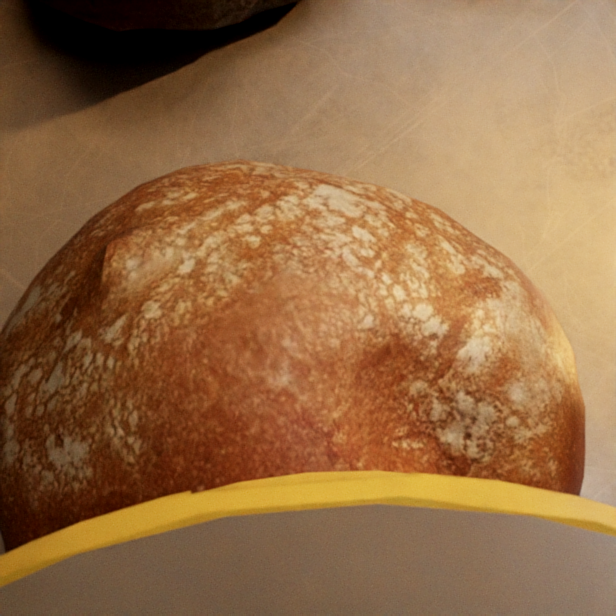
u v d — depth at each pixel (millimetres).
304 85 269
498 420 179
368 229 184
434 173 258
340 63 271
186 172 200
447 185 256
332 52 273
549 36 274
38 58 273
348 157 260
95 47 274
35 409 184
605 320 241
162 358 171
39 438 181
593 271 246
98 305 181
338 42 274
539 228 251
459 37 274
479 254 191
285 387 168
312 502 51
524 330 185
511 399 180
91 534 53
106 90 269
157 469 168
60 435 177
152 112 266
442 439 177
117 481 170
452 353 177
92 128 264
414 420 176
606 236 250
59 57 273
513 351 181
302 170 204
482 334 179
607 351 238
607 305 243
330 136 262
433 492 52
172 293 176
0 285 247
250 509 51
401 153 260
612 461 228
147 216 191
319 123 264
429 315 176
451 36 274
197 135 263
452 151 260
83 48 274
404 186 256
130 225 191
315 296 172
